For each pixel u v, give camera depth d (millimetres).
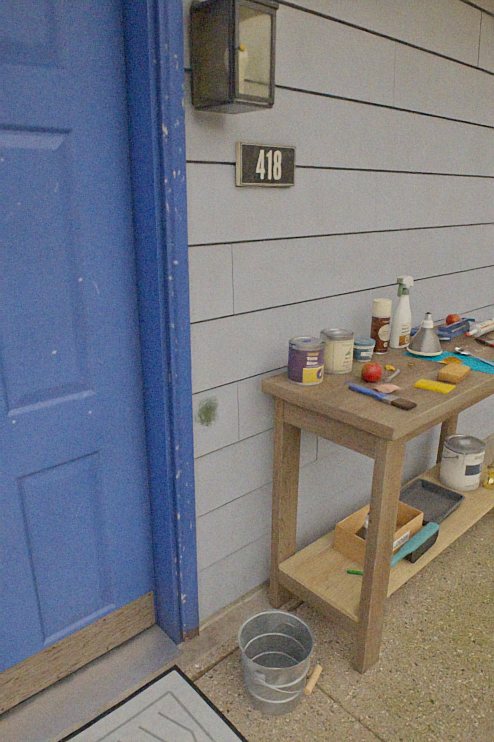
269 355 1691
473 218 2375
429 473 2412
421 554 1856
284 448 1689
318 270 1752
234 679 1616
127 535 1622
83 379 1400
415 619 1846
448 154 2113
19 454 1324
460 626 1814
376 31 1656
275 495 1754
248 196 1479
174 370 1425
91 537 1536
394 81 1779
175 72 1200
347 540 1846
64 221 1260
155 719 1481
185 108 1281
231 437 1666
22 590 1423
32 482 1373
